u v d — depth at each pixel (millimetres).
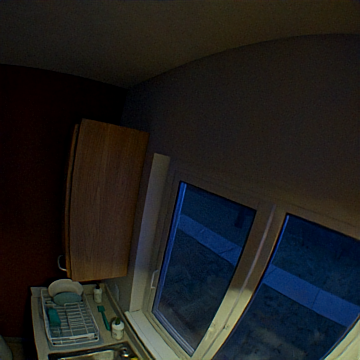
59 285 883
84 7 317
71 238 694
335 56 231
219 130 504
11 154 793
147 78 898
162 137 735
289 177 340
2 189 787
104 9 338
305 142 312
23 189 882
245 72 435
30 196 920
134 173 817
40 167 932
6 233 831
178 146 648
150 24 417
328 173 271
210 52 530
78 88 957
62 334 694
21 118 785
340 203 246
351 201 228
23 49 497
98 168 712
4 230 820
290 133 340
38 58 624
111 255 834
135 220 867
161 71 779
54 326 723
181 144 635
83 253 741
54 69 799
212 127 526
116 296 1045
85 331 794
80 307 978
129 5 327
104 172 732
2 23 259
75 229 700
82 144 649
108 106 1111
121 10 349
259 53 394
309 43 276
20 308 900
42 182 958
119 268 878
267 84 383
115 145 734
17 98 732
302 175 316
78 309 872
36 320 693
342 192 245
